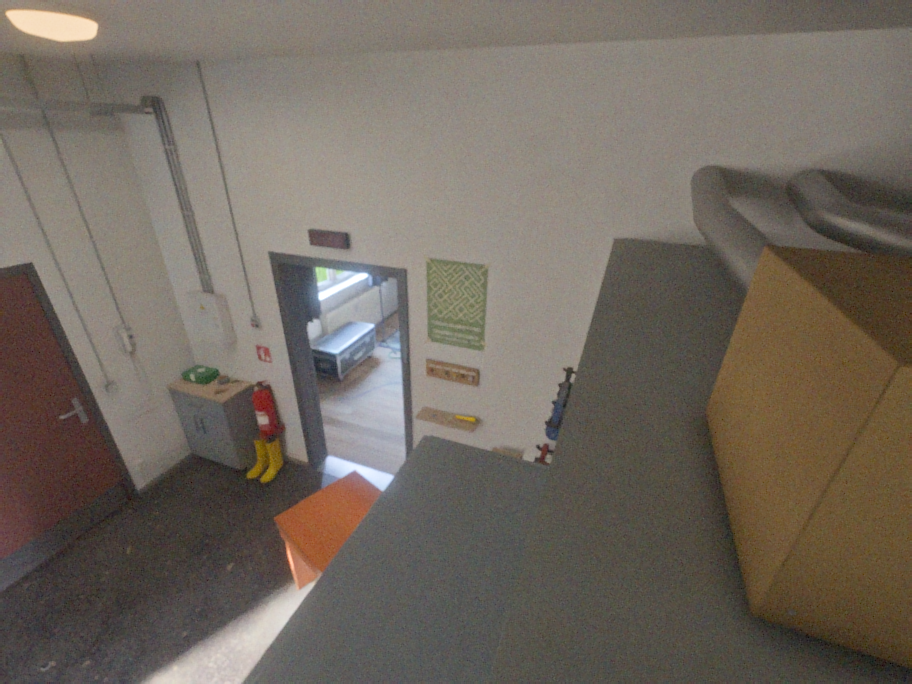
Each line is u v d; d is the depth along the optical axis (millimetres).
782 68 1754
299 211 2917
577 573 521
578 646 447
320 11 1520
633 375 955
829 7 1360
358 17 1591
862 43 1644
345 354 5463
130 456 3672
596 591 501
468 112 2258
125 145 3196
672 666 431
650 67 1906
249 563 3237
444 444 1504
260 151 2822
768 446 504
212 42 2108
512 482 1345
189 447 4208
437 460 1430
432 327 2934
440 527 1187
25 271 2782
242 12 1554
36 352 2917
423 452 1464
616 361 1013
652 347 1084
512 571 1072
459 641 922
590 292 2438
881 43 1626
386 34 1860
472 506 1256
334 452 4371
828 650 447
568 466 689
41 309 2898
